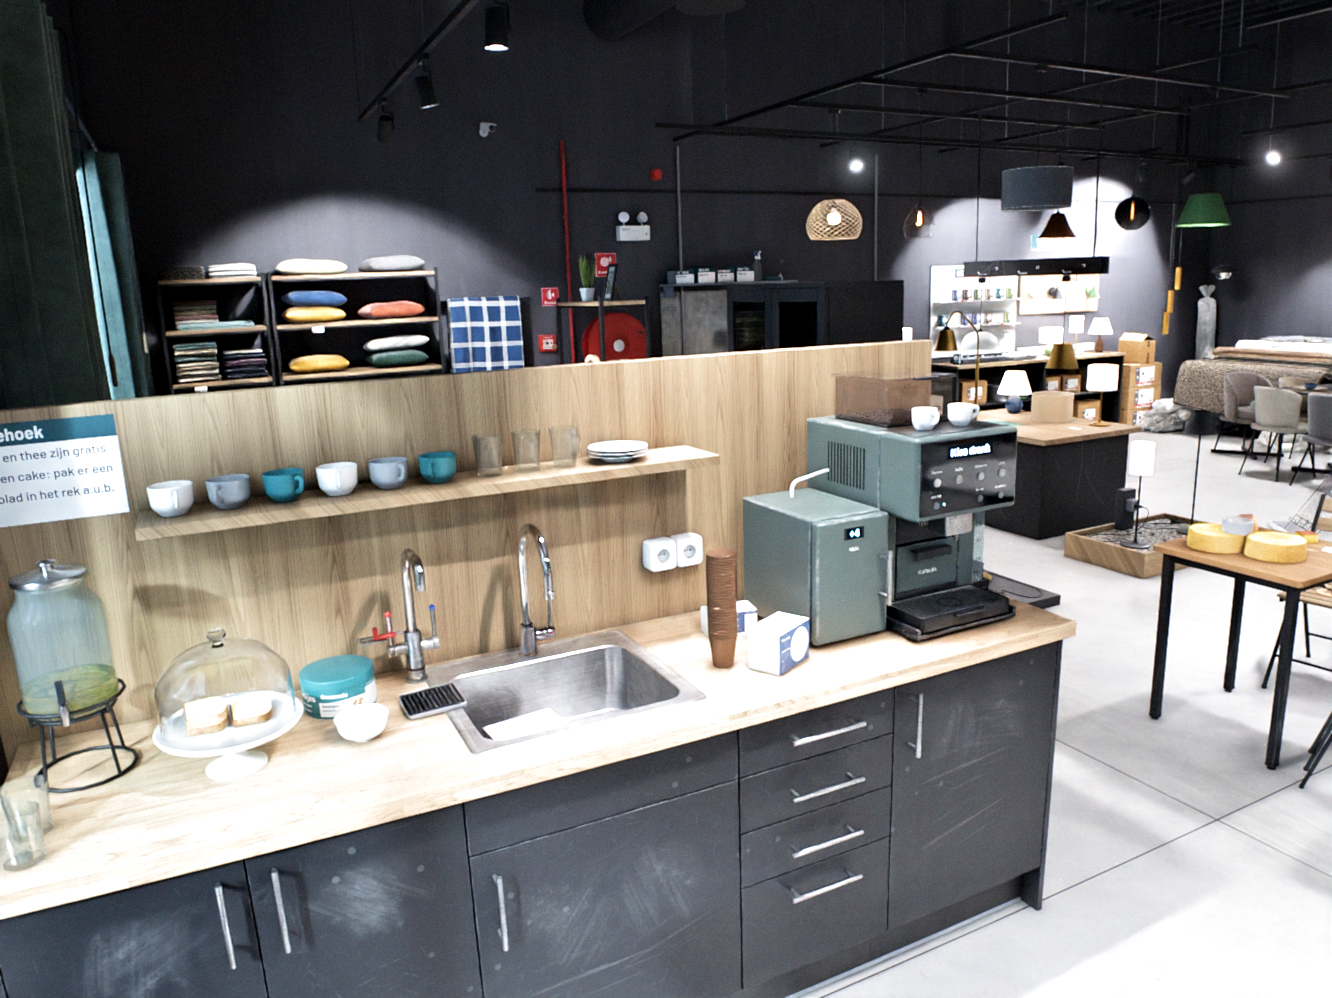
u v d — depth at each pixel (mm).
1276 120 10593
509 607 2412
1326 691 4019
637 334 8114
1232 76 10974
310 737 1969
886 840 2364
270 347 6587
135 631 2027
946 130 9411
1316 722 3747
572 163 7774
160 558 2023
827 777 2232
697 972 2168
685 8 5783
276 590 2146
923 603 2466
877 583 2380
